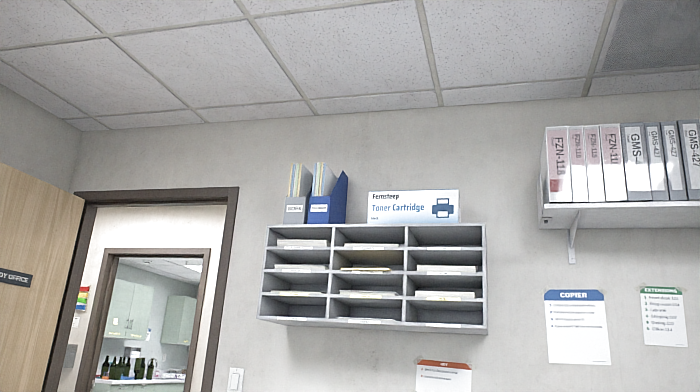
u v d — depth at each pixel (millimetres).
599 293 1995
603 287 1999
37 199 2484
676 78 2060
